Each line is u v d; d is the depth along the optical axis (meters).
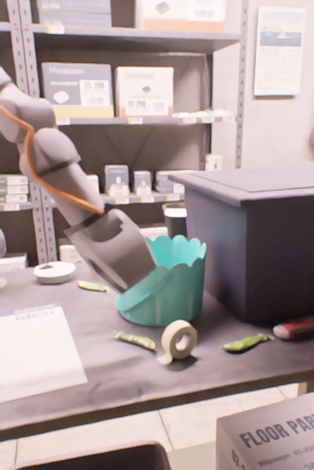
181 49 2.201
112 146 2.407
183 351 0.658
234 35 1.948
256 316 0.761
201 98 2.467
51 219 1.958
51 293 0.914
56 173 0.634
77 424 0.586
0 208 1.888
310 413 1.186
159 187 2.097
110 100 1.926
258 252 0.712
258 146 2.651
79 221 0.636
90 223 0.626
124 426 1.800
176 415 1.860
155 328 0.753
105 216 0.641
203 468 1.282
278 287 0.752
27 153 0.627
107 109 1.933
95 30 1.787
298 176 0.846
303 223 0.720
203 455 1.330
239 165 2.135
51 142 0.635
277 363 0.643
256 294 0.743
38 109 0.656
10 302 0.873
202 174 0.907
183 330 0.646
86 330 0.751
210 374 0.617
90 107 1.911
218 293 0.840
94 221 0.629
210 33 1.916
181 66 2.385
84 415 0.585
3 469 1.597
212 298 0.875
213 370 0.627
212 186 0.761
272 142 2.669
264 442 1.083
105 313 0.815
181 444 1.698
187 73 2.404
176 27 1.896
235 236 0.721
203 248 0.825
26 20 1.707
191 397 0.627
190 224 0.925
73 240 0.662
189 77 2.414
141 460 1.161
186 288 0.743
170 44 2.047
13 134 0.650
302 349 0.681
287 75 2.537
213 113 2.103
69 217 0.644
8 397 0.573
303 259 0.748
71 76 1.853
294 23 2.459
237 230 0.713
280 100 2.603
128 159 2.453
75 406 0.555
